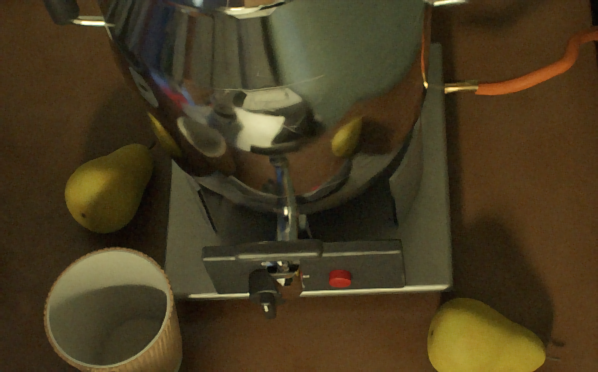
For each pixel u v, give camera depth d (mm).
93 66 1168
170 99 775
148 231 1071
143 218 1078
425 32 809
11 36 1198
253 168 824
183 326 1022
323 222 1018
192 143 816
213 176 858
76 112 1144
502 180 1052
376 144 844
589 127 1067
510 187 1048
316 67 734
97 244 1071
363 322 1004
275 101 750
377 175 914
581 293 992
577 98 1083
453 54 1123
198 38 728
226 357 1004
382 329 999
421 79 850
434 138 1044
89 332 991
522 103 1088
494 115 1085
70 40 1187
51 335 912
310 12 719
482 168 1060
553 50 1111
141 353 895
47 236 1082
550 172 1050
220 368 1000
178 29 731
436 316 949
